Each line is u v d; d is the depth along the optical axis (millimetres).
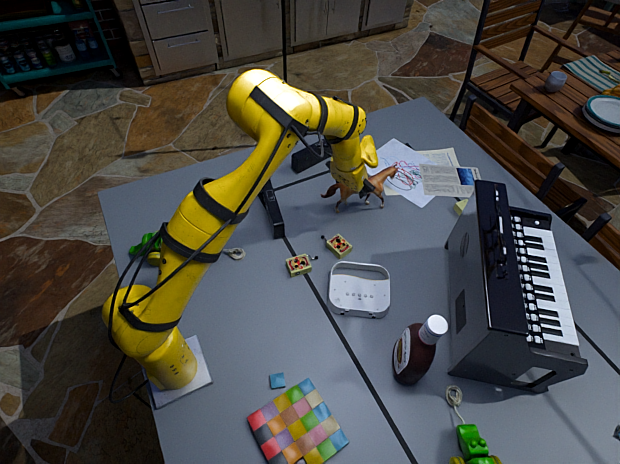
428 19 4033
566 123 1850
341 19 3468
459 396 899
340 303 1005
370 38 3751
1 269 2087
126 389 1754
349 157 932
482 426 874
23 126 2769
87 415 1685
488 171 1372
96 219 2313
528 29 2599
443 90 3282
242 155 1366
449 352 972
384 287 1039
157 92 3085
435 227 1210
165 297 607
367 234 1182
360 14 3556
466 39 3814
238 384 904
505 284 767
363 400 895
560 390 930
